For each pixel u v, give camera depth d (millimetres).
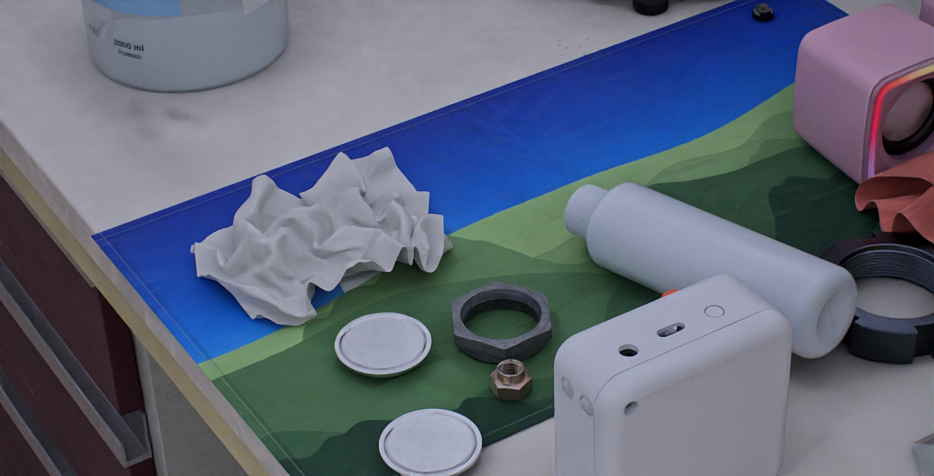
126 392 1384
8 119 1262
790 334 916
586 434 902
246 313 1093
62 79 1298
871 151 1139
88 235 1175
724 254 1031
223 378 1049
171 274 1123
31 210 1390
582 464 917
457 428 997
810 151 1198
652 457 906
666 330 907
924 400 1018
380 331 1061
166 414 1386
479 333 1071
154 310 1098
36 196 1301
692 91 1256
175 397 1383
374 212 1155
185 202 1179
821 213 1147
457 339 1049
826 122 1161
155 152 1225
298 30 1337
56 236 1292
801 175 1178
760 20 1318
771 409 935
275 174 1199
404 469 977
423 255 1111
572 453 922
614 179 1182
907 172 1123
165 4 1239
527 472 986
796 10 1331
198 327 1084
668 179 1180
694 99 1248
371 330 1062
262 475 1084
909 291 1089
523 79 1274
